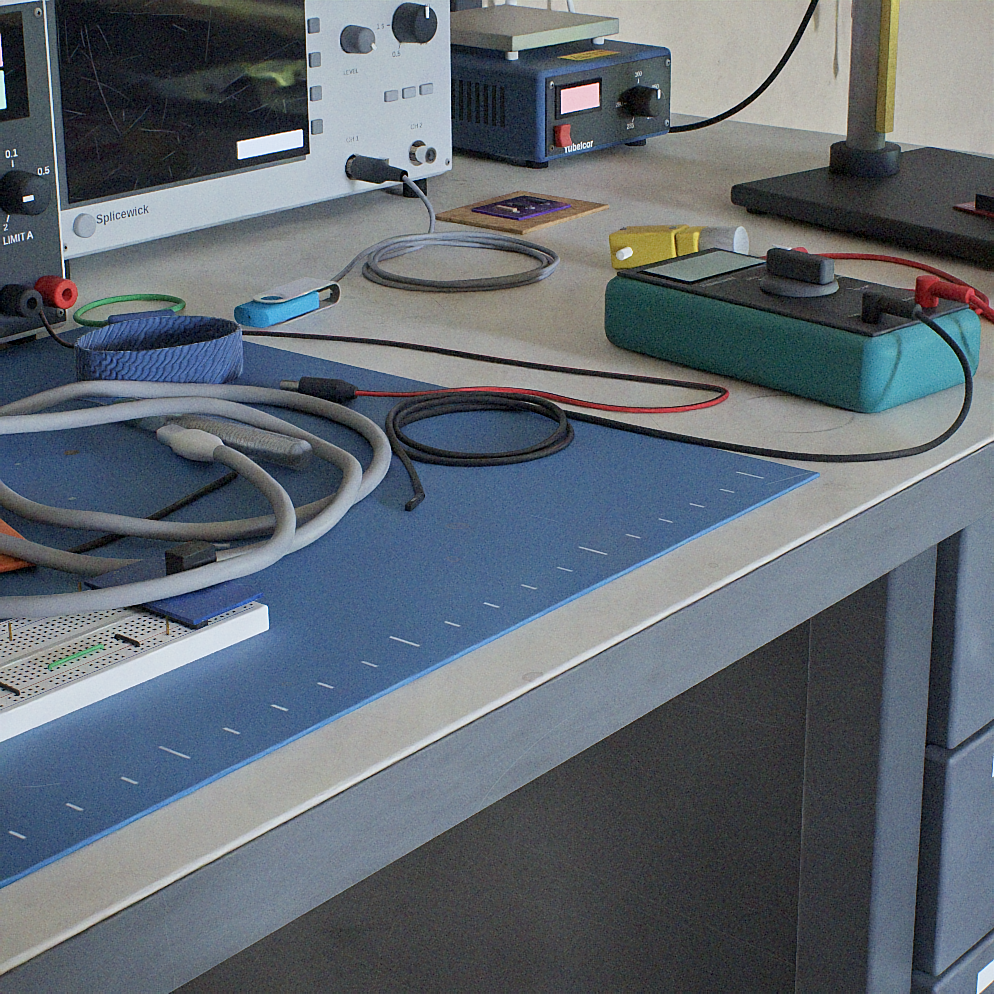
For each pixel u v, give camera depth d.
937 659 1.024
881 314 0.958
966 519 0.921
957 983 1.090
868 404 0.951
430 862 1.257
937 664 1.025
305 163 1.262
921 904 1.065
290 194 1.259
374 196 1.356
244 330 1.070
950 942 1.074
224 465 0.898
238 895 0.617
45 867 0.603
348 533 0.827
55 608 0.726
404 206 1.331
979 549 1.012
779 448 0.919
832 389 0.960
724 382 1.003
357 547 0.814
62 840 0.613
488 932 1.243
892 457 0.904
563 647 0.735
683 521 0.836
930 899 1.061
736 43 2.043
